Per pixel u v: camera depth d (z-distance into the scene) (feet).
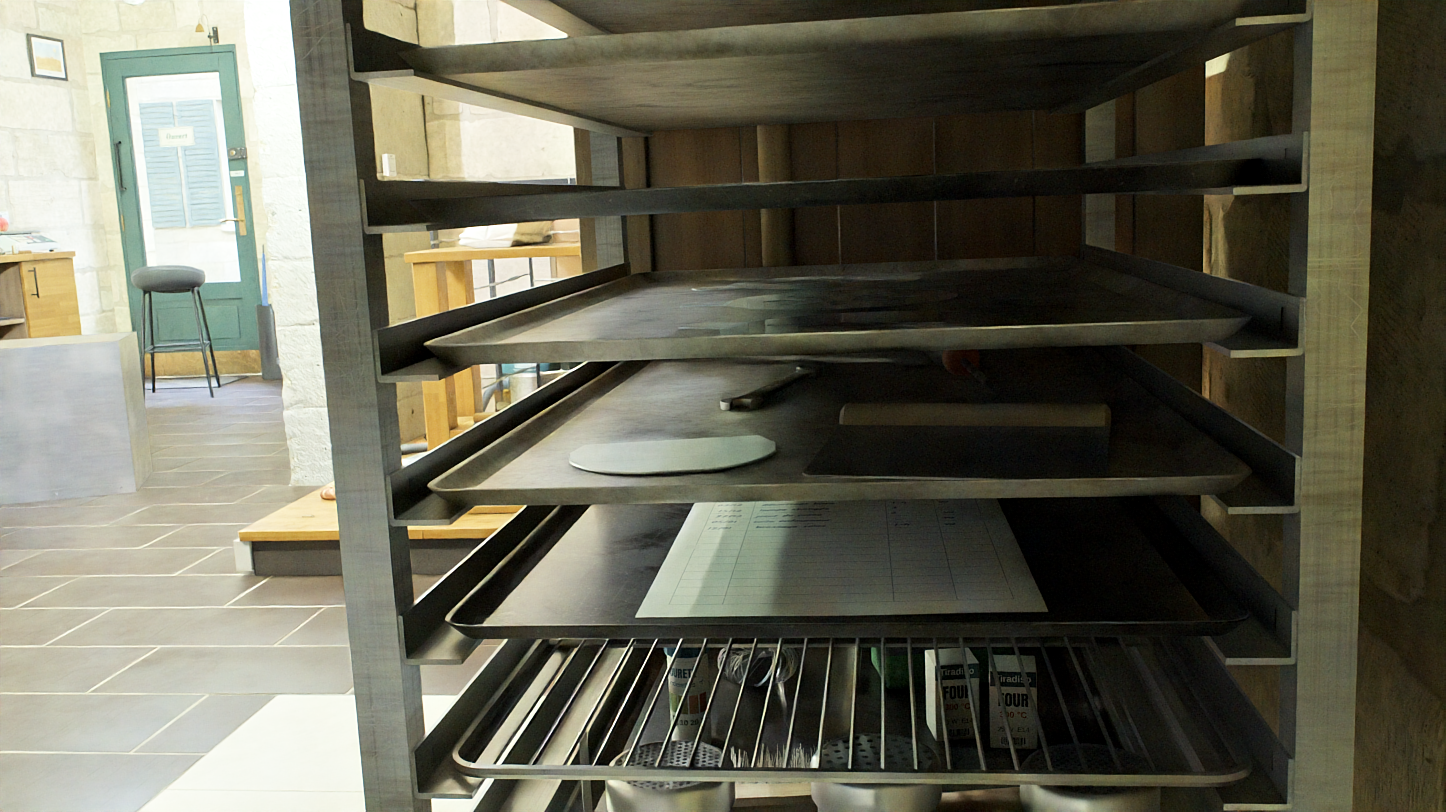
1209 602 2.111
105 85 27.617
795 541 2.621
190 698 9.134
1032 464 2.121
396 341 2.066
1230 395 4.023
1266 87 3.564
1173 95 3.915
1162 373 2.726
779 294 3.124
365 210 1.960
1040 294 2.819
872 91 2.736
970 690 2.352
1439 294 2.500
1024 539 2.565
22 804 7.565
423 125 17.352
